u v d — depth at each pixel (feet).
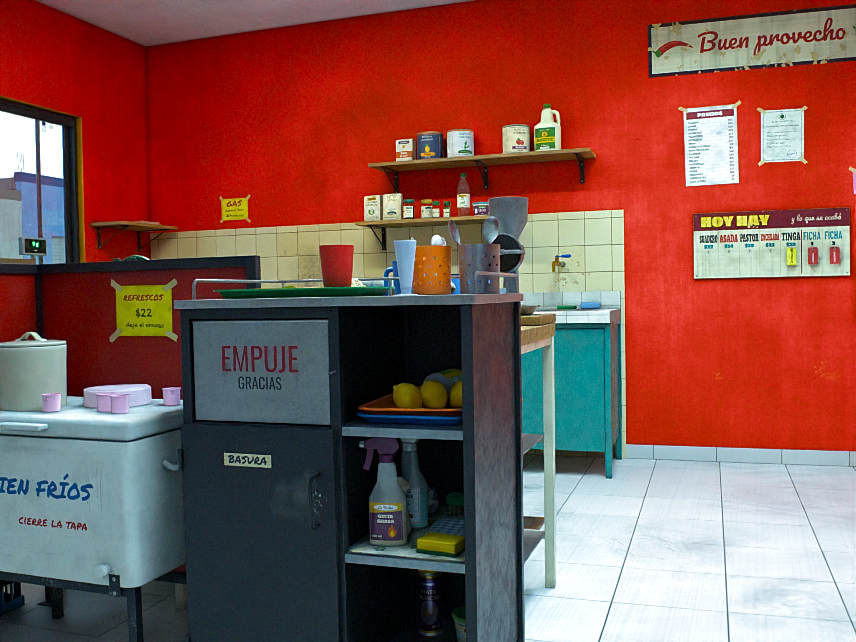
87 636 7.743
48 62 15.879
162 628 7.936
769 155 14.651
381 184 17.022
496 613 6.322
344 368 6.073
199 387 6.313
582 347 14.064
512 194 16.166
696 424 15.247
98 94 17.231
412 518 6.555
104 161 17.417
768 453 14.858
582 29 15.604
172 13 16.559
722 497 12.548
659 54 15.179
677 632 7.613
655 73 15.216
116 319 8.207
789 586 8.698
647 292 15.432
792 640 7.343
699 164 15.037
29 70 15.421
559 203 15.883
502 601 6.506
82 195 16.829
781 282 14.681
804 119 14.444
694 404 15.245
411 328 7.312
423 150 16.104
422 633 6.993
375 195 16.478
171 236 18.671
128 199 18.155
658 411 15.456
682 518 11.455
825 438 14.550
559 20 15.734
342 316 5.956
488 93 16.233
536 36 15.886
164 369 8.050
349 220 17.280
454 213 16.554
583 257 15.772
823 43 14.287
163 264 7.950
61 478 6.565
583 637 7.567
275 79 17.693
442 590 7.051
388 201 16.265
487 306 6.111
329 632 5.958
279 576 6.059
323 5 16.354
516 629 6.973
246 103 17.939
